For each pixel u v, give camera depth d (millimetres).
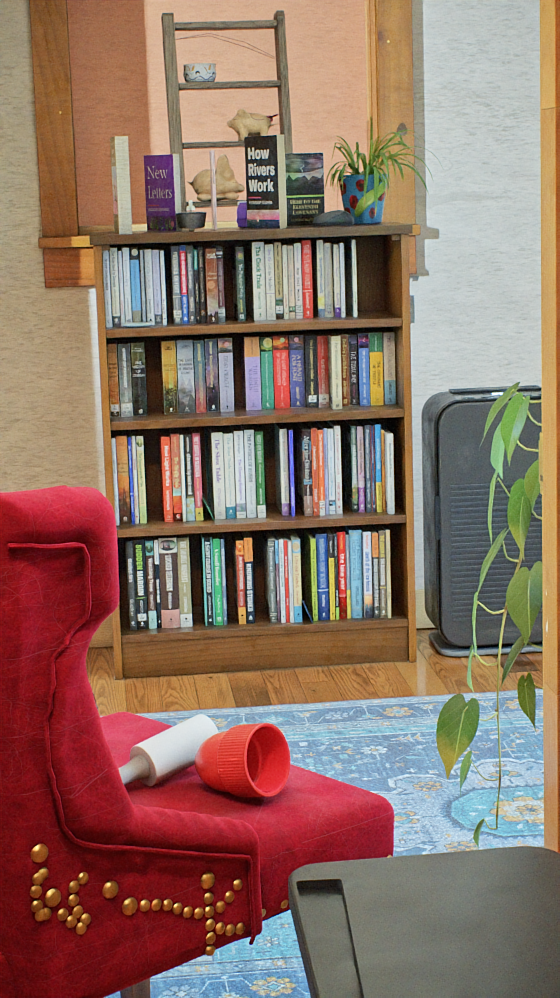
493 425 4277
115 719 2417
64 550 1662
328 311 4286
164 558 4281
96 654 4512
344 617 4348
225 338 4264
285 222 4141
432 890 1262
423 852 3116
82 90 4503
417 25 4399
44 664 1674
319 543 4307
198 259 4206
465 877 1281
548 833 1722
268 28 4498
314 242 4284
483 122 4460
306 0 4525
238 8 4510
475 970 1146
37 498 1643
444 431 4266
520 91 4456
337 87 4572
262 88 4535
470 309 4541
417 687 4136
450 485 4292
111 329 4127
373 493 4325
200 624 4338
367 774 3528
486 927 1204
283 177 4121
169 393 4267
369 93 4522
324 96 4573
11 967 1735
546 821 1727
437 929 1203
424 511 4489
